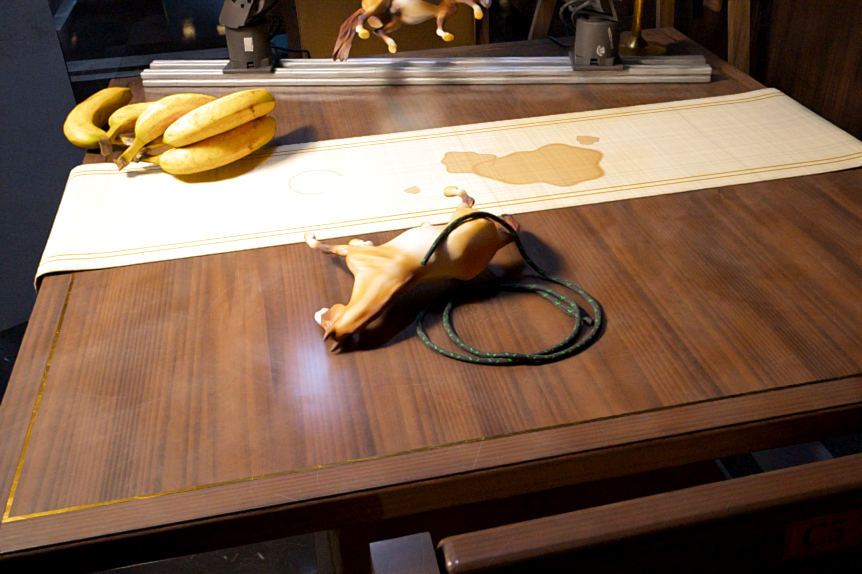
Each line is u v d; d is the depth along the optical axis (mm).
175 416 616
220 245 821
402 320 710
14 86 1802
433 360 664
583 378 640
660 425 595
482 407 616
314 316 719
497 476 568
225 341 692
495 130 1042
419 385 639
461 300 733
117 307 738
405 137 1031
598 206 871
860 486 380
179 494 552
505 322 704
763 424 598
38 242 1975
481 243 719
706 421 597
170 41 3923
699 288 739
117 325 715
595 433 590
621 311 713
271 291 753
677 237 814
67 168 1948
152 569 1413
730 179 912
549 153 982
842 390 621
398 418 608
